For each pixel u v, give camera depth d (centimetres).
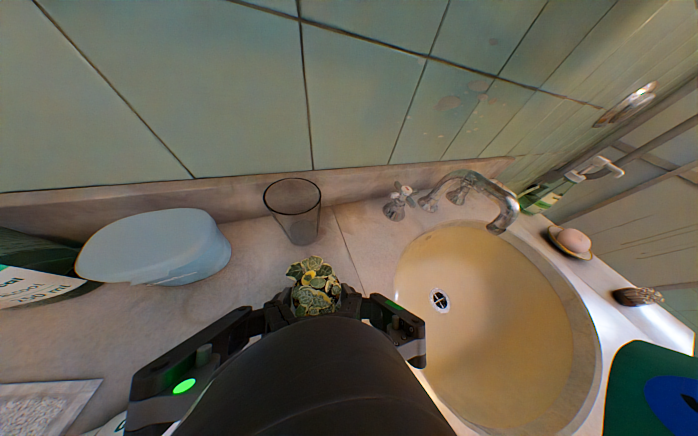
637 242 70.1
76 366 13.2
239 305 18.0
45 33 9.2
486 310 39.1
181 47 11.3
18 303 13.3
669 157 61.4
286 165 22.0
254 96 14.9
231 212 22.4
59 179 14.4
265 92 15.0
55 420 11.4
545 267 34.0
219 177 20.0
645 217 67.2
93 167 14.6
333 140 21.6
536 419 19.3
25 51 9.4
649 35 28.8
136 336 14.9
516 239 37.0
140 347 14.6
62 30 9.4
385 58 16.4
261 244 22.8
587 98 38.2
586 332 25.9
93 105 11.9
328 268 17.0
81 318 14.9
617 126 64.9
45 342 13.7
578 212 82.8
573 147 65.1
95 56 10.4
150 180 17.2
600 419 18.3
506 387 25.0
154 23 10.2
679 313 104.0
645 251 68.9
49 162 13.3
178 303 17.0
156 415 5.4
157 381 5.5
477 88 23.7
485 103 26.9
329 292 16.4
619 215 72.6
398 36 15.4
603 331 25.4
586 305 28.0
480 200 42.3
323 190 26.0
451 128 28.6
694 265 60.6
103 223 17.0
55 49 9.7
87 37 9.8
